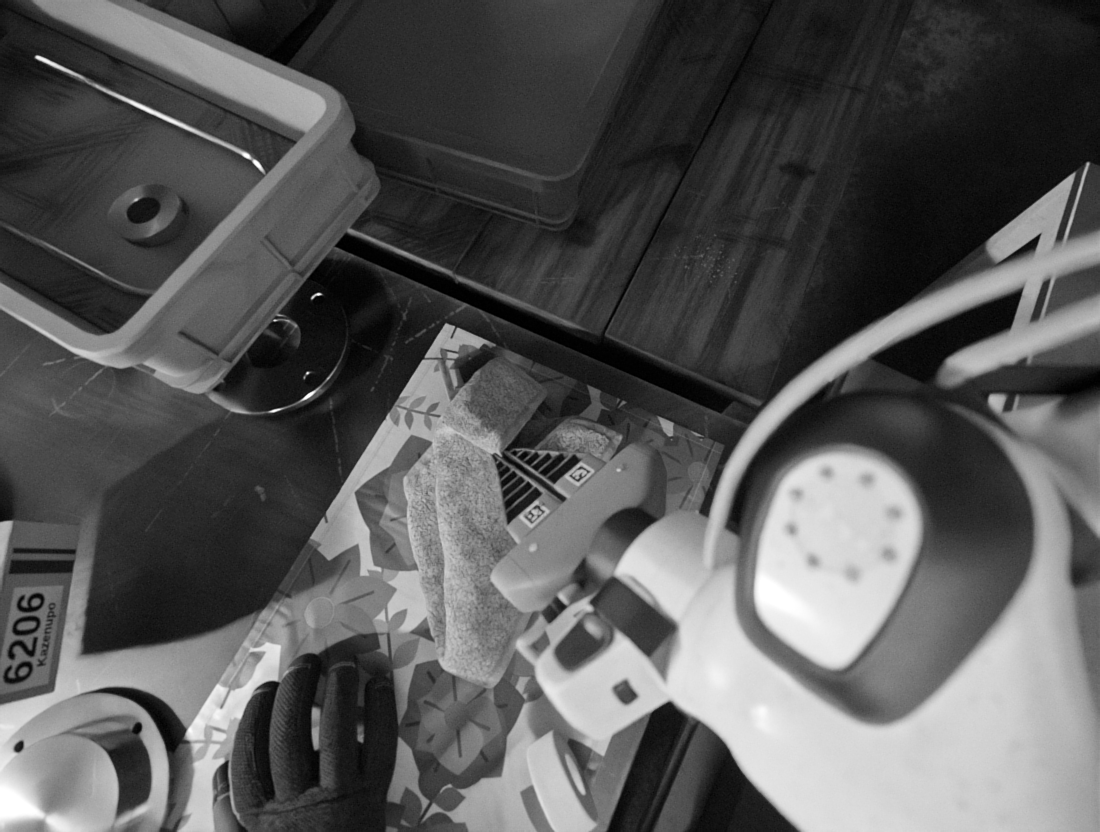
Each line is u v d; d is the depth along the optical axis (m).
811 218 0.588
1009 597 0.135
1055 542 0.141
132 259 0.447
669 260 0.568
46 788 0.382
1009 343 0.154
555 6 0.565
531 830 0.392
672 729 0.950
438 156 0.506
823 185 0.604
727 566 0.223
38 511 0.474
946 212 1.350
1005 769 0.136
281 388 0.496
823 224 0.585
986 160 1.410
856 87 0.658
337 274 0.561
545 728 0.415
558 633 0.439
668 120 0.638
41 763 0.387
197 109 0.506
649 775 0.925
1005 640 0.139
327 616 0.443
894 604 0.141
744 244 0.576
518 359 0.526
